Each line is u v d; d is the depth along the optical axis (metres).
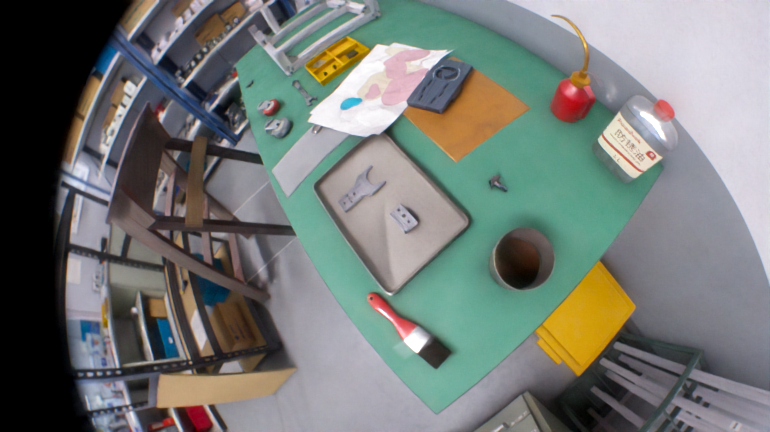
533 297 0.358
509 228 0.376
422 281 0.362
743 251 0.303
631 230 0.658
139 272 0.698
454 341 0.347
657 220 0.531
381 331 0.348
